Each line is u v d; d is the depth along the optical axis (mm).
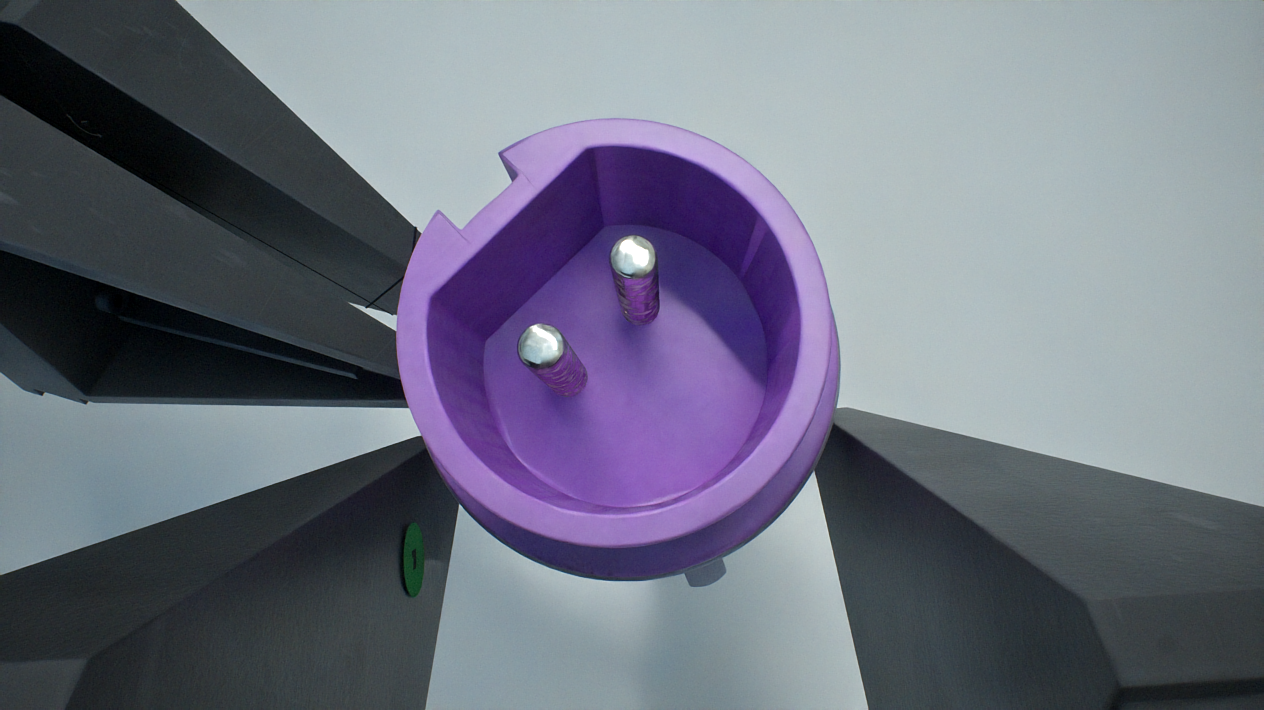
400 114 459
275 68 493
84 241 144
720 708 293
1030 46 419
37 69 156
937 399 337
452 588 327
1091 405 327
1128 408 324
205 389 181
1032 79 409
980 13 435
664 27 463
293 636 79
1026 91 406
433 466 130
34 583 69
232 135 162
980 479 82
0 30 150
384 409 370
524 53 468
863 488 107
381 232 173
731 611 308
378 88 472
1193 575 53
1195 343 333
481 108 452
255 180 164
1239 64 396
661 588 316
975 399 334
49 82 158
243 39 510
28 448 387
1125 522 65
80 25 152
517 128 441
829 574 310
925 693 85
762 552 317
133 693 56
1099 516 67
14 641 56
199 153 163
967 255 367
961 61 421
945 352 346
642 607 314
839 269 372
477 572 329
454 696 308
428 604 122
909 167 394
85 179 146
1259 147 372
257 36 510
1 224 138
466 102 456
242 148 162
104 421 388
